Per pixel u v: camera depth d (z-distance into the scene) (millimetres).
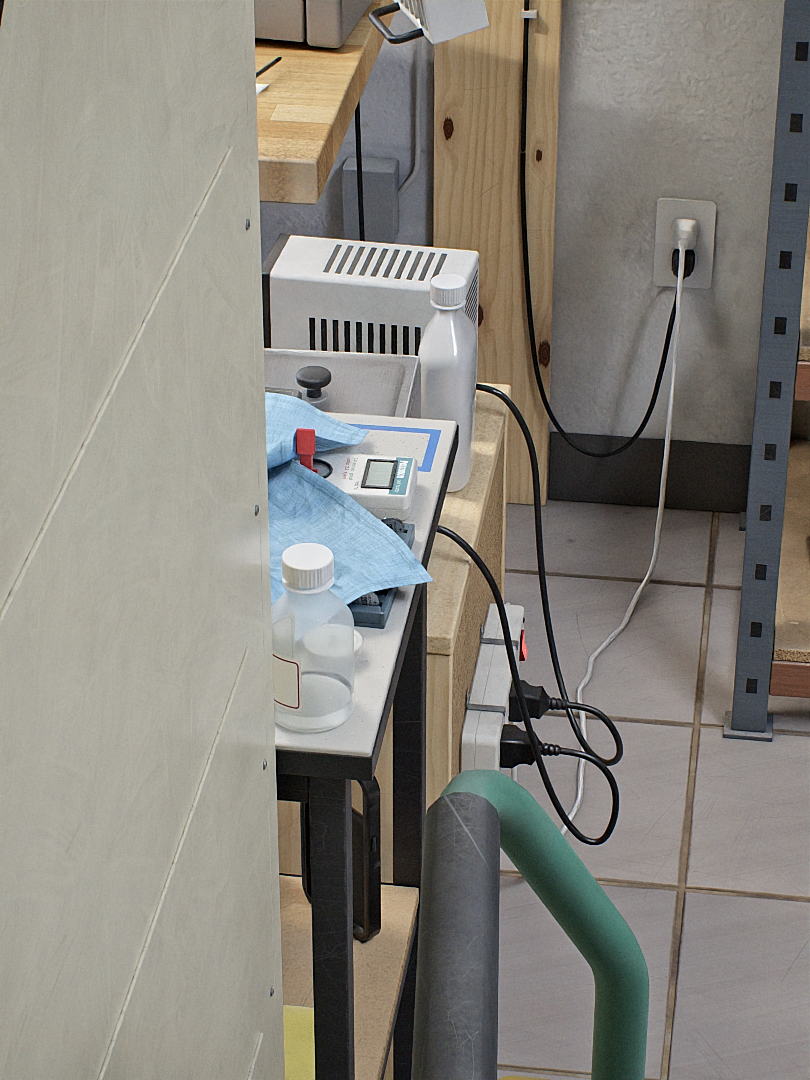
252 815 1707
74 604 1207
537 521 2631
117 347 1252
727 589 3441
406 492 2019
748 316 3451
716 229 3397
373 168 3382
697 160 3353
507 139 3354
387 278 2507
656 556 3437
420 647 2217
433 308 2499
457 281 2408
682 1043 2728
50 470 1148
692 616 3388
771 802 3065
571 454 3586
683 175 3366
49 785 1186
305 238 2579
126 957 1369
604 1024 1272
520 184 3374
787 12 2722
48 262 1120
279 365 2351
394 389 2317
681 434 3551
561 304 3479
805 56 2742
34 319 1104
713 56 3282
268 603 1708
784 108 2774
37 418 1121
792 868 2965
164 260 1337
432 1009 1009
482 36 3290
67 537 1176
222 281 1485
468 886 1066
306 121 2651
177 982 1506
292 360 2359
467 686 2479
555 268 3455
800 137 2787
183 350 1397
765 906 2910
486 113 3340
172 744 1444
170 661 1423
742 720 3163
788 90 2764
